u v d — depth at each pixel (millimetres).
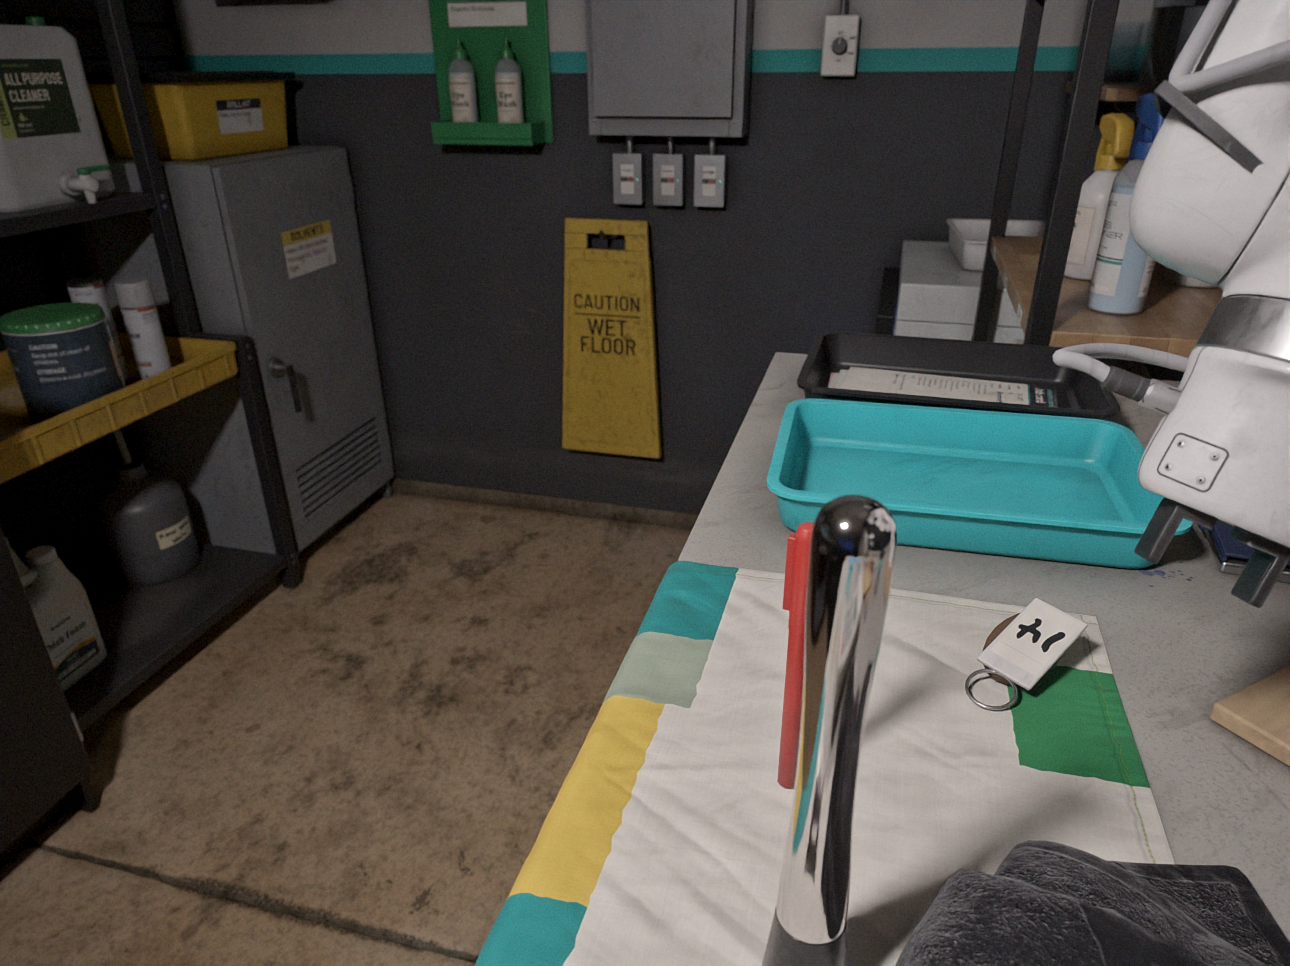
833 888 293
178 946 1343
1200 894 359
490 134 2093
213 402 2138
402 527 2550
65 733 1486
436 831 1541
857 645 249
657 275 2230
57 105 1670
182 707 1843
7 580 1353
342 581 2287
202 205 1909
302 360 2205
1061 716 463
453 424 2588
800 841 289
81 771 1526
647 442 2367
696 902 362
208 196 1895
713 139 2028
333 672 1945
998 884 319
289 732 1772
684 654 514
